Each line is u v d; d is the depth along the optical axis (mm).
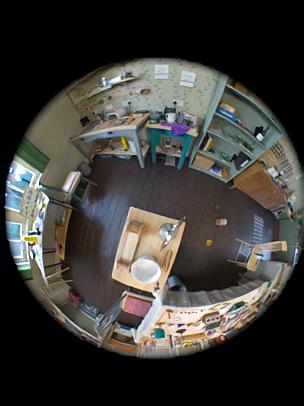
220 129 620
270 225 1013
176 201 1221
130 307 475
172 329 207
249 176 729
